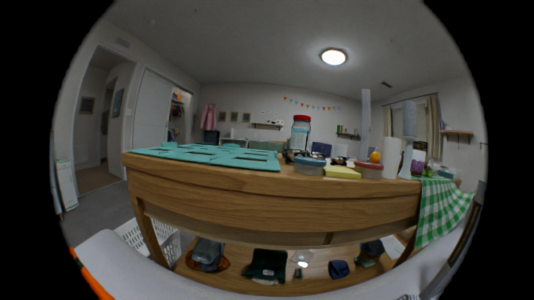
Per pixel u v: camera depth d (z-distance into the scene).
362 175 0.241
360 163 0.245
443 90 0.672
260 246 0.262
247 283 0.385
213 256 0.406
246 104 3.673
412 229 0.533
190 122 3.472
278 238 0.258
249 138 3.790
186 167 0.212
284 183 0.212
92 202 0.519
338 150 3.317
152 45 1.218
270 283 0.378
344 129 3.694
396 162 0.233
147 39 0.997
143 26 0.657
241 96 3.645
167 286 0.095
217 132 3.761
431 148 1.198
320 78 2.771
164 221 0.264
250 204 0.222
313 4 0.779
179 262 0.413
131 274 0.072
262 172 0.223
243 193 0.220
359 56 1.523
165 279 0.107
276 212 0.223
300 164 0.236
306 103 3.633
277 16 1.092
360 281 0.336
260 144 3.372
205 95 3.649
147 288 0.070
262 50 1.962
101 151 1.677
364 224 0.225
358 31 0.982
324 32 1.249
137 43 0.905
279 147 3.372
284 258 0.446
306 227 0.226
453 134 0.628
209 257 0.393
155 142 2.207
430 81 0.922
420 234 0.177
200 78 3.152
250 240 0.261
